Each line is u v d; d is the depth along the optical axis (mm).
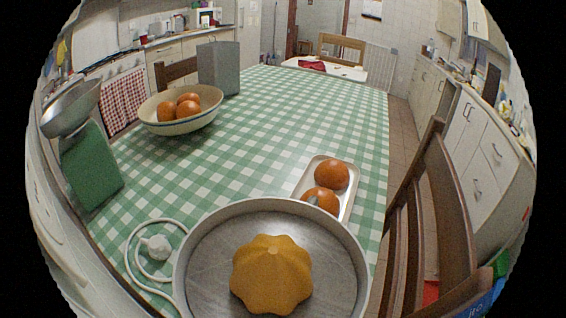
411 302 245
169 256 277
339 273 157
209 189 394
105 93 1094
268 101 715
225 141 519
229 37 2321
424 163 441
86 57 1106
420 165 449
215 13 2117
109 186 335
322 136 561
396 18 2441
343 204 380
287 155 489
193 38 1816
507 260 418
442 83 1448
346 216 354
